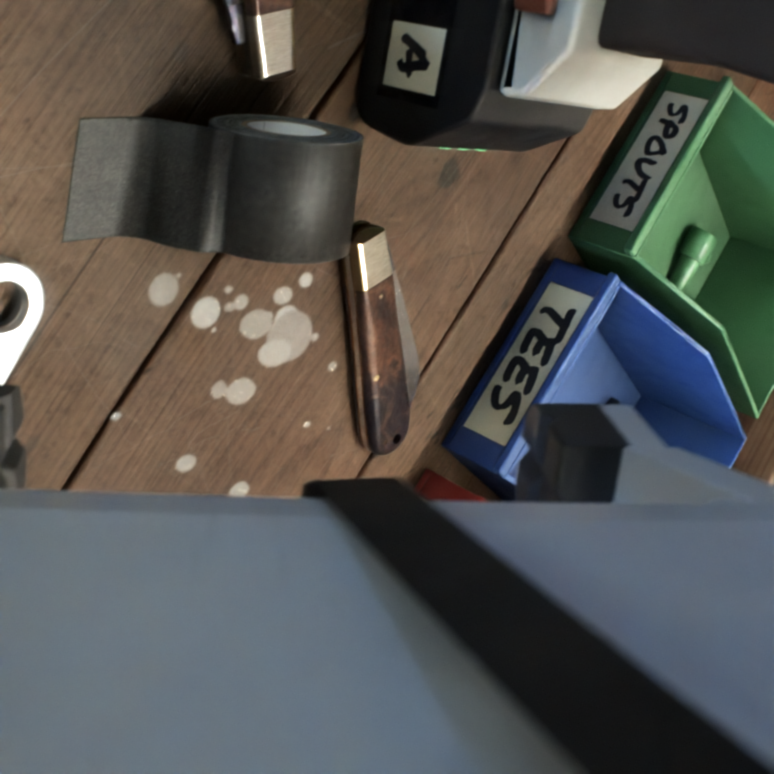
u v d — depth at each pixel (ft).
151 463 1.183
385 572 0.256
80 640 0.218
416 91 1.143
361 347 1.337
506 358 1.623
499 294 1.588
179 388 1.175
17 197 0.936
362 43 1.203
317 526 0.274
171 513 0.273
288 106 1.142
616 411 0.458
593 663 0.172
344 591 0.247
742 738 0.206
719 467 0.403
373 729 0.201
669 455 0.413
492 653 0.176
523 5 1.028
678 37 0.979
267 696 0.207
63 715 0.195
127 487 1.168
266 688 0.210
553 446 0.430
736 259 2.101
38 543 0.252
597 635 0.185
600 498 0.429
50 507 0.270
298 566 0.255
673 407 2.009
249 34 1.026
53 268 0.993
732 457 1.921
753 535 0.290
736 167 1.863
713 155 1.875
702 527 0.292
